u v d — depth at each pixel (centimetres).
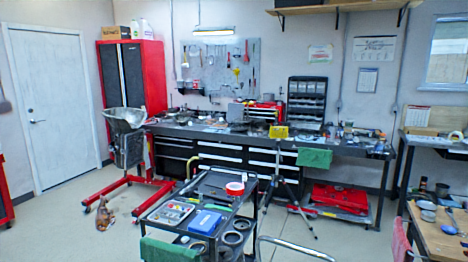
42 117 339.9
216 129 322.5
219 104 388.5
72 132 380.2
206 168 329.4
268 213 303.4
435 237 128.6
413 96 303.5
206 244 177.7
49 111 347.5
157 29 404.6
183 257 127.9
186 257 126.9
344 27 312.4
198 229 133.1
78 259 233.4
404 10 266.7
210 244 129.4
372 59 309.5
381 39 301.5
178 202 160.8
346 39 314.6
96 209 311.9
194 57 390.9
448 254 117.3
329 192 295.7
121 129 291.0
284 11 298.6
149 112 389.8
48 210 309.9
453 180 308.7
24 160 324.7
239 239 178.5
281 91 357.5
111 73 398.6
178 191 176.3
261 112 343.6
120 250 244.5
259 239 106.6
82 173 401.6
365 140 269.5
